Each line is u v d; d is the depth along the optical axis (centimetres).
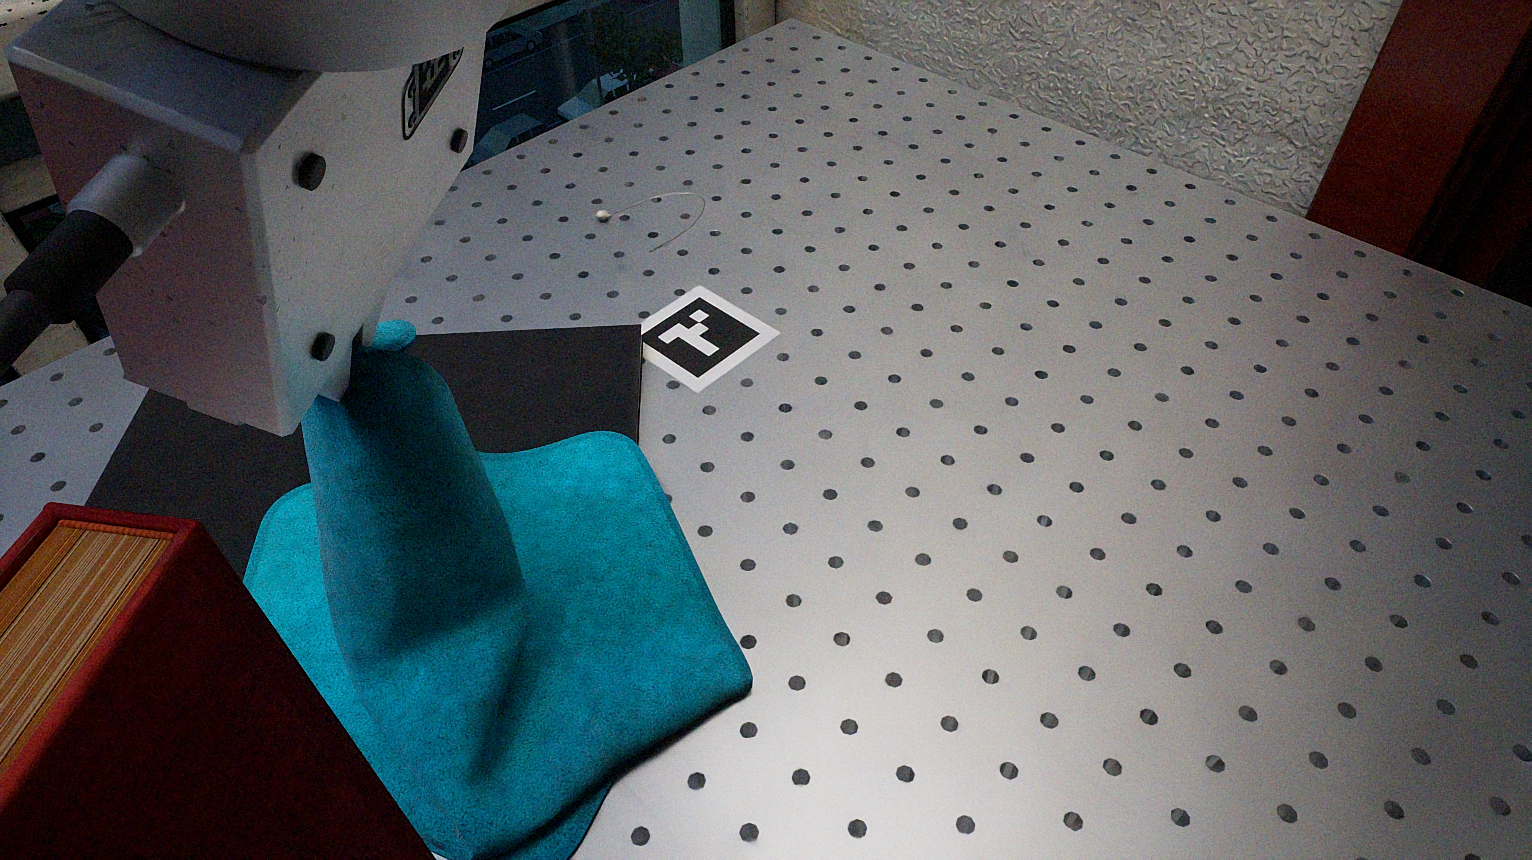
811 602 37.9
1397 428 44.1
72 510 14.6
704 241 54.7
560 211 56.9
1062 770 33.1
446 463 30.5
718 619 36.9
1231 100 65.5
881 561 39.2
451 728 31.0
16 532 40.7
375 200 19.9
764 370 47.2
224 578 15.1
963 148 61.4
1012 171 59.5
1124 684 35.3
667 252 54.0
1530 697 34.8
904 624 37.1
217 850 15.6
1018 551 39.5
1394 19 55.6
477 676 32.1
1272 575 38.5
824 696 35.1
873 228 55.4
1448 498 41.2
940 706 34.8
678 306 50.6
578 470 41.1
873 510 41.0
